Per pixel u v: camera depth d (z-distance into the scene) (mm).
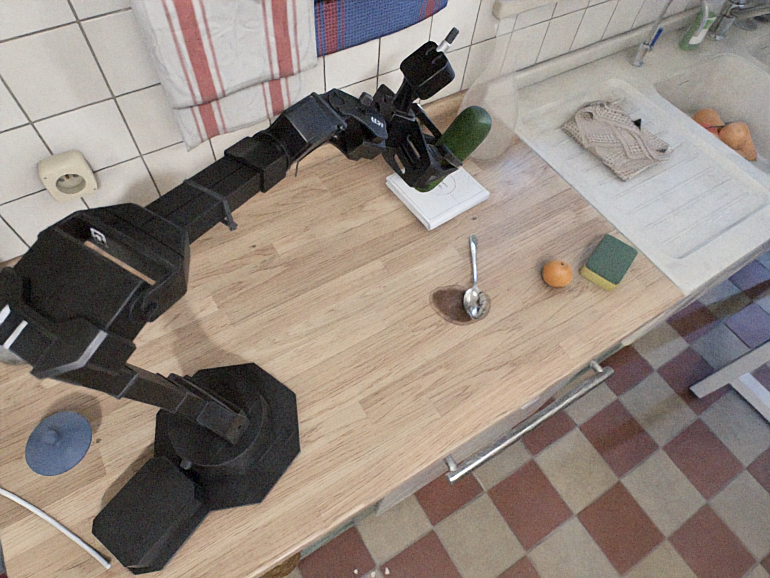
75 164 691
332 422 716
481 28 961
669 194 1020
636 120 1104
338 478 675
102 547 616
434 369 768
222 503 642
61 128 674
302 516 647
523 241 915
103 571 602
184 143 746
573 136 1095
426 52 522
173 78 613
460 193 947
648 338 1828
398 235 910
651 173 1052
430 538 1434
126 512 591
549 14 1035
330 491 665
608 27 1186
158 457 628
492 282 862
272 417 707
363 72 888
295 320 805
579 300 849
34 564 602
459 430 718
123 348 319
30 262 323
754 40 1349
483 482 1526
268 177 436
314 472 677
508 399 747
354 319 810
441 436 712
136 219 355
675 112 1148
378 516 1461
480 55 1020
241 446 613
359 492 666
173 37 572
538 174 1012
